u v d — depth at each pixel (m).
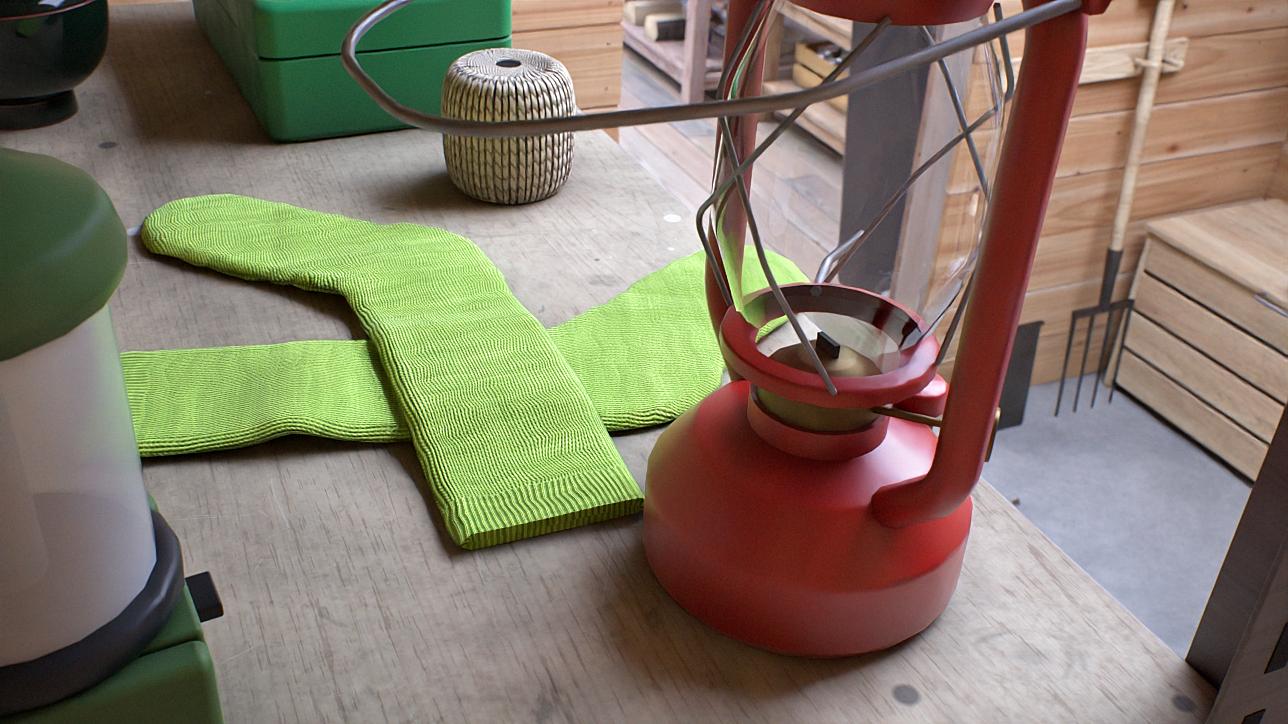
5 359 0.247
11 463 0.262
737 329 0.398
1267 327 2.687
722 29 5.125
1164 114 2.836
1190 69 2.796
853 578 0.387
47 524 0.274
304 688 0.386
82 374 0.270
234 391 0.509
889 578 0.389
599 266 0.637
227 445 0.482
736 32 0.402
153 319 0.571
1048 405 3.078
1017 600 0.436
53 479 0.271
